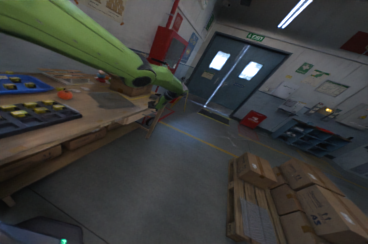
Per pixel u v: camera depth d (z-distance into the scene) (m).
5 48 0.720
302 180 1.184
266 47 2.770
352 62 2.425
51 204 0.799
